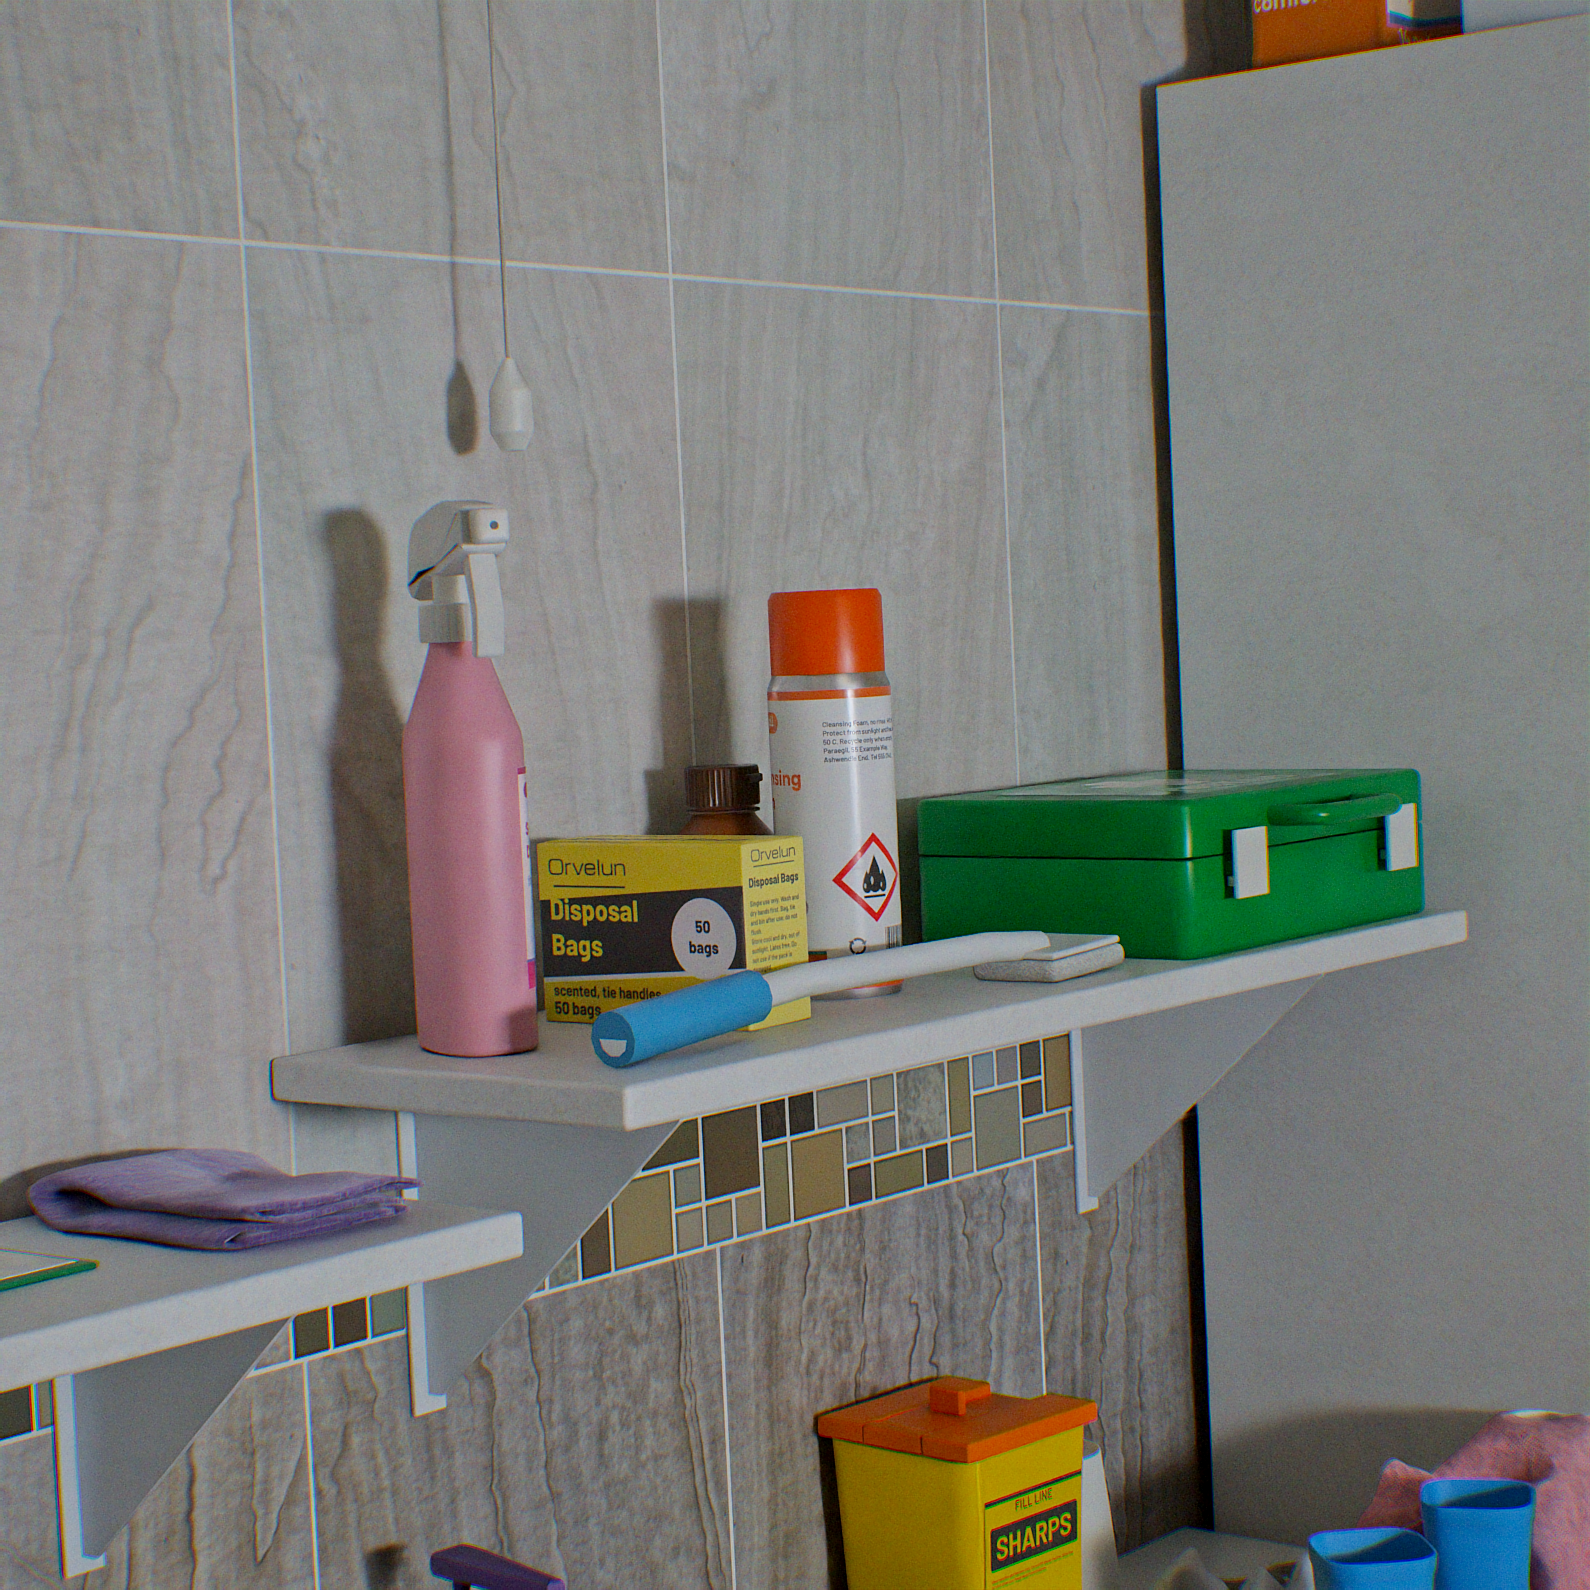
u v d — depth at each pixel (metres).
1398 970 2.007
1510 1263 1.972
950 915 1.840
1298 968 1.797
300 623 1.529
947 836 1.837
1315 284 2.010
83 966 1.430
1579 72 1.887
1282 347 2.028
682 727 1.742
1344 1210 2.045
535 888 1.653
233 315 1.497
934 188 1.918
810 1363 1.826
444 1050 1.489
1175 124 2.066
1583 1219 1.939
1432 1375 2.013
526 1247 1.538
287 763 1.523
